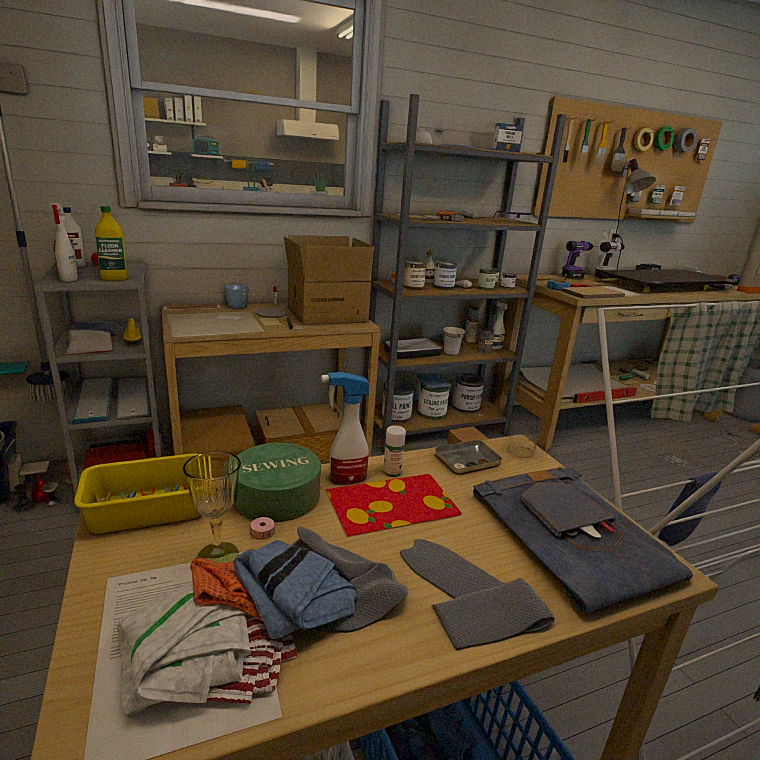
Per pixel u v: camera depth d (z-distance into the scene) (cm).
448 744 130.2
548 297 278.3
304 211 244.2
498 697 134.7
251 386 271.2
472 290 265.5
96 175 211.0
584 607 78.7
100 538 87.1
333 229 256.1
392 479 109.4
